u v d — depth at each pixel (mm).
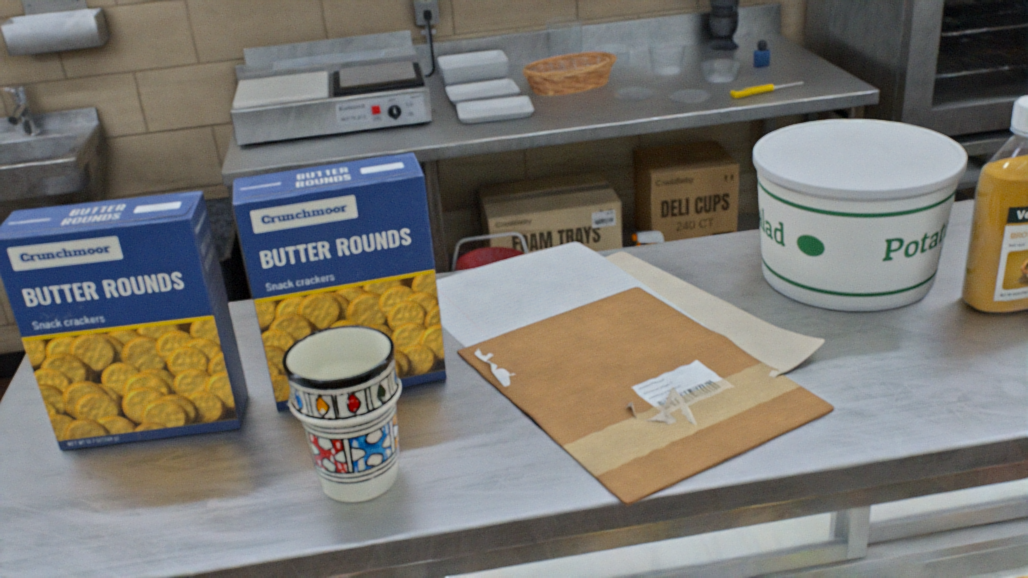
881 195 922
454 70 3120
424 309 903
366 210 850
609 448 824
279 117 2750
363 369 814
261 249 844
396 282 885
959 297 1004
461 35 3278
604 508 771
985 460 810
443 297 1089
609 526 780
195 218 819
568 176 3487
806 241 980
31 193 2927
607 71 3039
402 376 928
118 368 855
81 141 3043
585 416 866
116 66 3155
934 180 928
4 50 3084
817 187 940
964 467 810
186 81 3208
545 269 1129
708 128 3556
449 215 3549
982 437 805
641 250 1155
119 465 861
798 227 979
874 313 989
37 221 820
